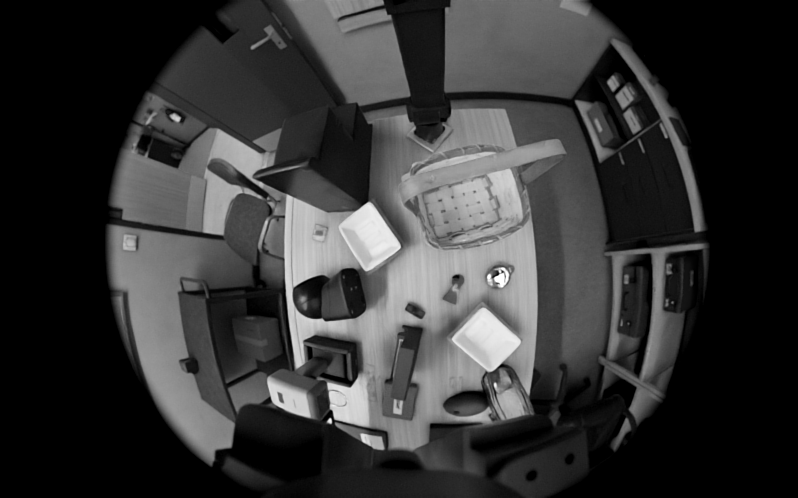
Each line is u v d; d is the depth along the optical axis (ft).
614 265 3.210
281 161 0.802
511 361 1.173
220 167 2.405
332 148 0.877
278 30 1.744
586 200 3.806
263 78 2.656
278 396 0.761
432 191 1.314
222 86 2.377
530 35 2.262
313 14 1.875
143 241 1.752
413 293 1.336
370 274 1.396
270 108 3.583
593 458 1.456
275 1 1.357
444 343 1.268
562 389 3.168
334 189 0.986
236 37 1.510
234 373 3.406
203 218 5.994
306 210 1.536
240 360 3.742
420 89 0.767
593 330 3.461
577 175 3.893
